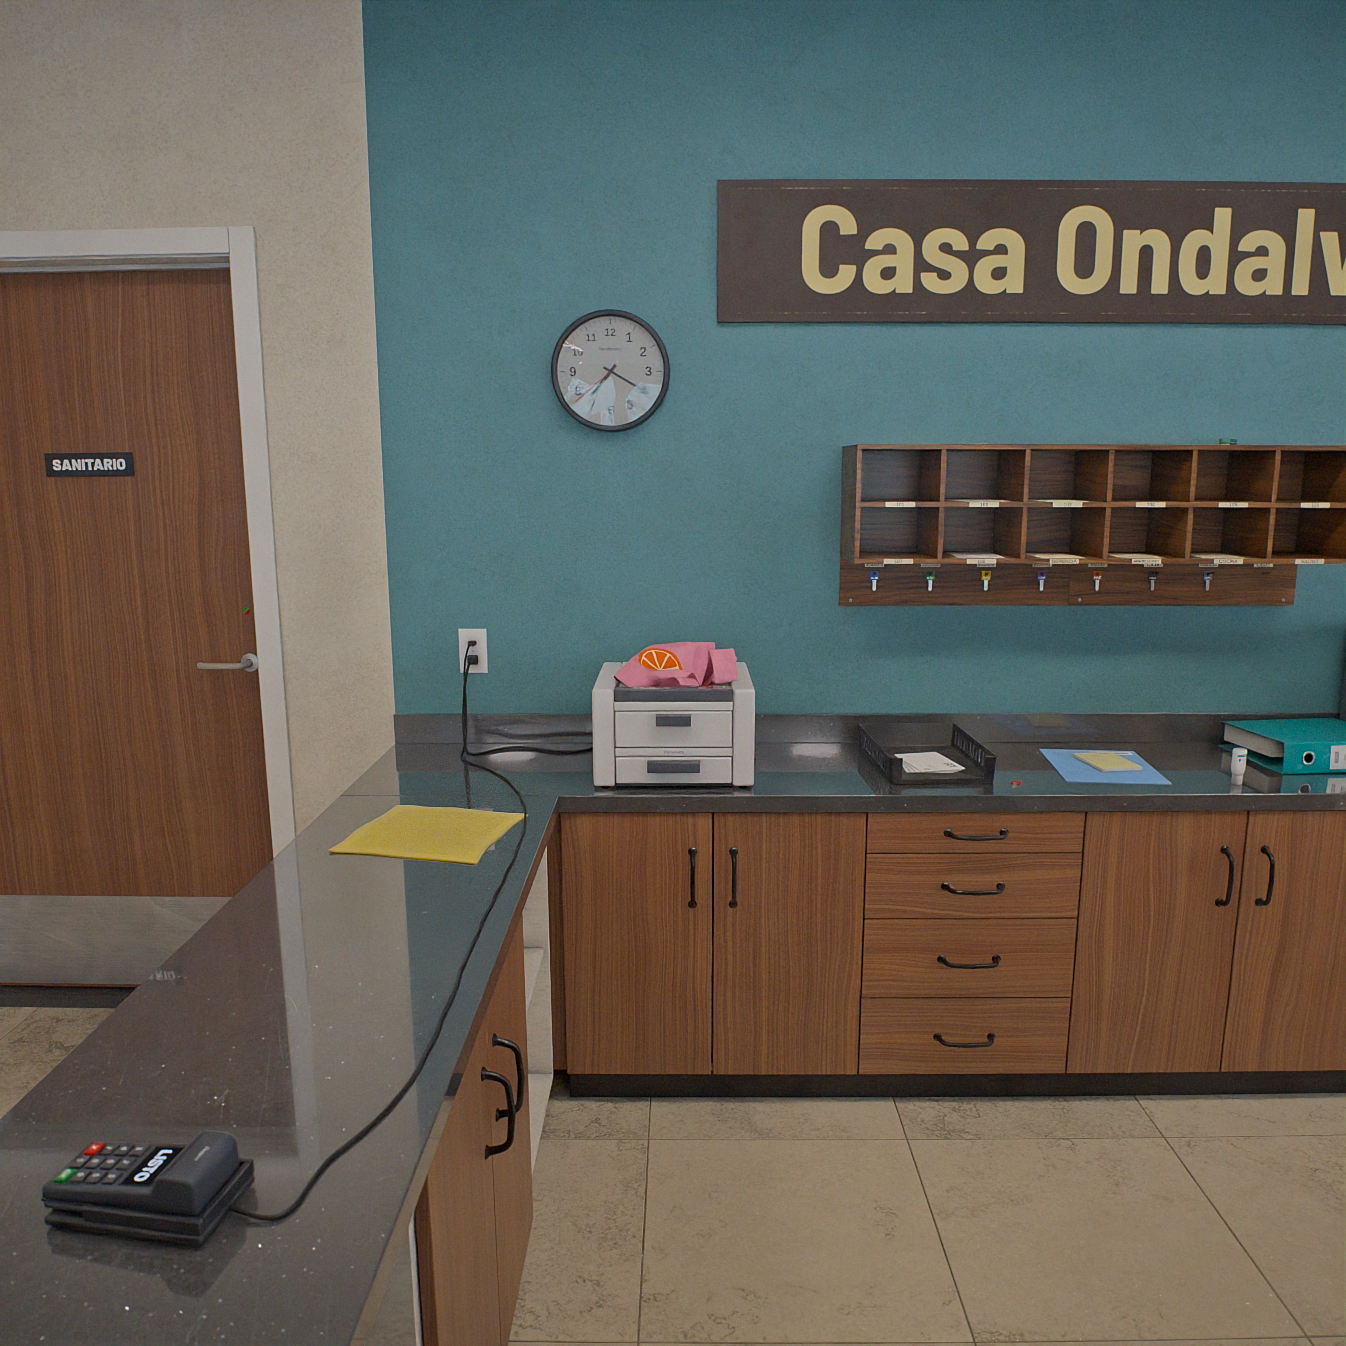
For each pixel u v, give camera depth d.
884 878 2.466
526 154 2.638
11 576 2.961
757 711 2.897
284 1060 1.328
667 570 2.828
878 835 2.446
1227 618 2.836
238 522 2.927
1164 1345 1.863
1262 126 2.606
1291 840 2.439
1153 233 2.638
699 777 2.464
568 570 2.831
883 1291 2.002
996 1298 1.980
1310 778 2.529
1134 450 2.624
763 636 2.858
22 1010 3.062
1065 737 2.881
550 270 2.689
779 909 2.483
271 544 2.810
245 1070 1.305
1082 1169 2.351
